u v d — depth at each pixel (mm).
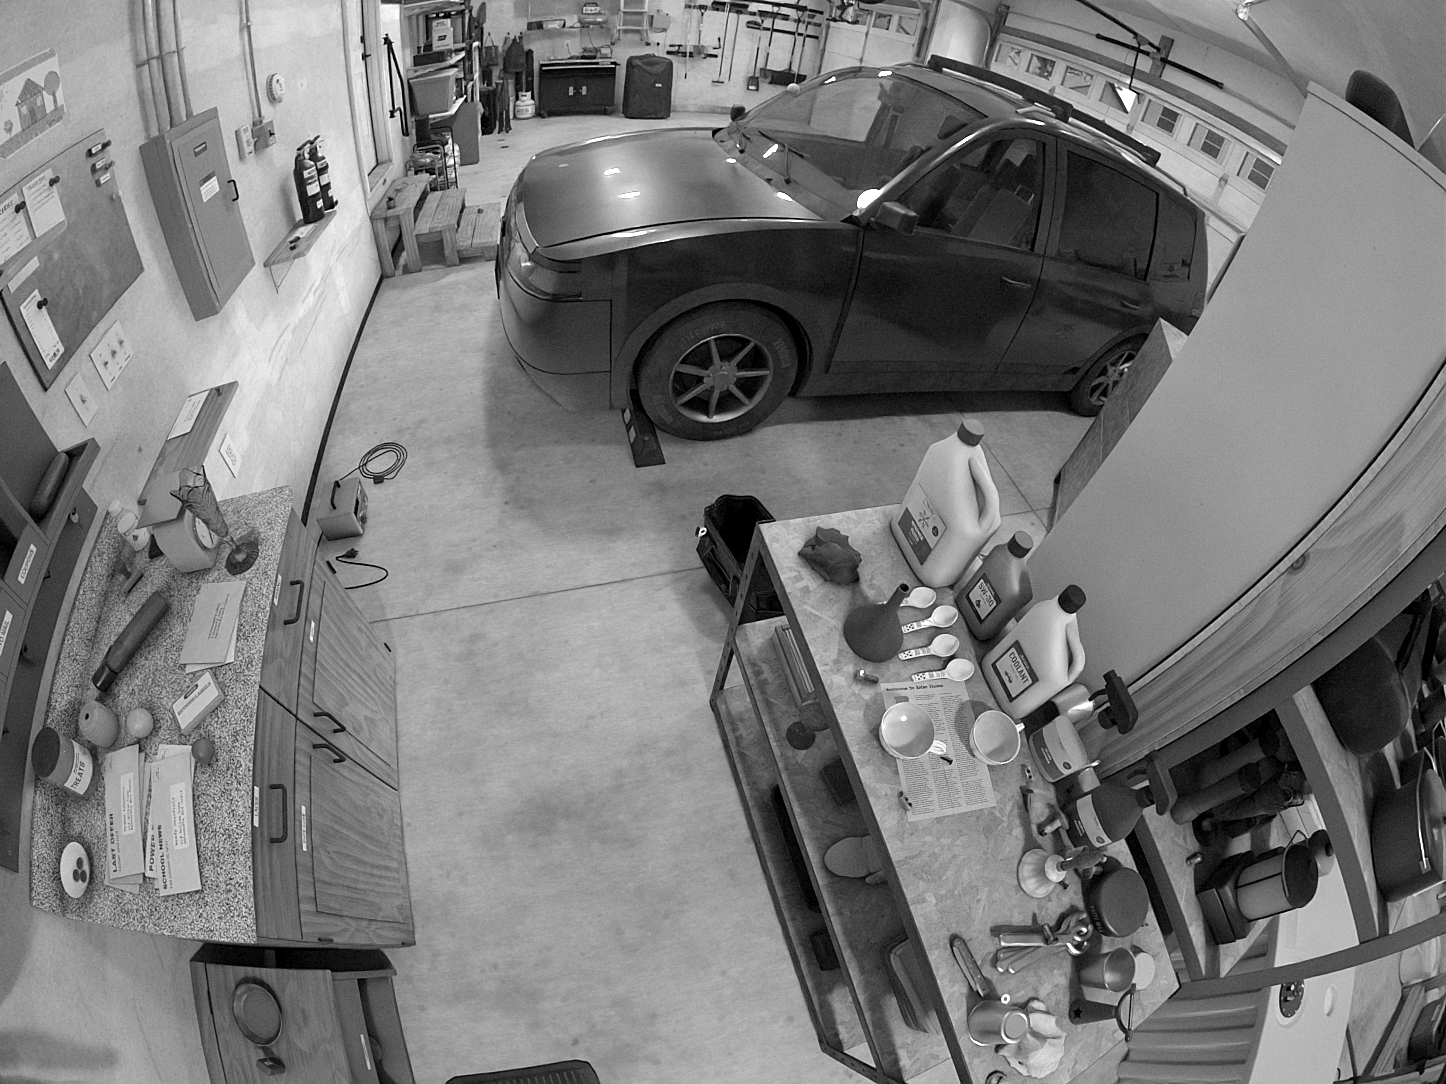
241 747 681
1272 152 2281
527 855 1439
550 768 1609
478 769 1568
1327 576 435
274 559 912
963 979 633
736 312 2035
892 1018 887
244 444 1515
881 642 924
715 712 1794
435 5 3038
